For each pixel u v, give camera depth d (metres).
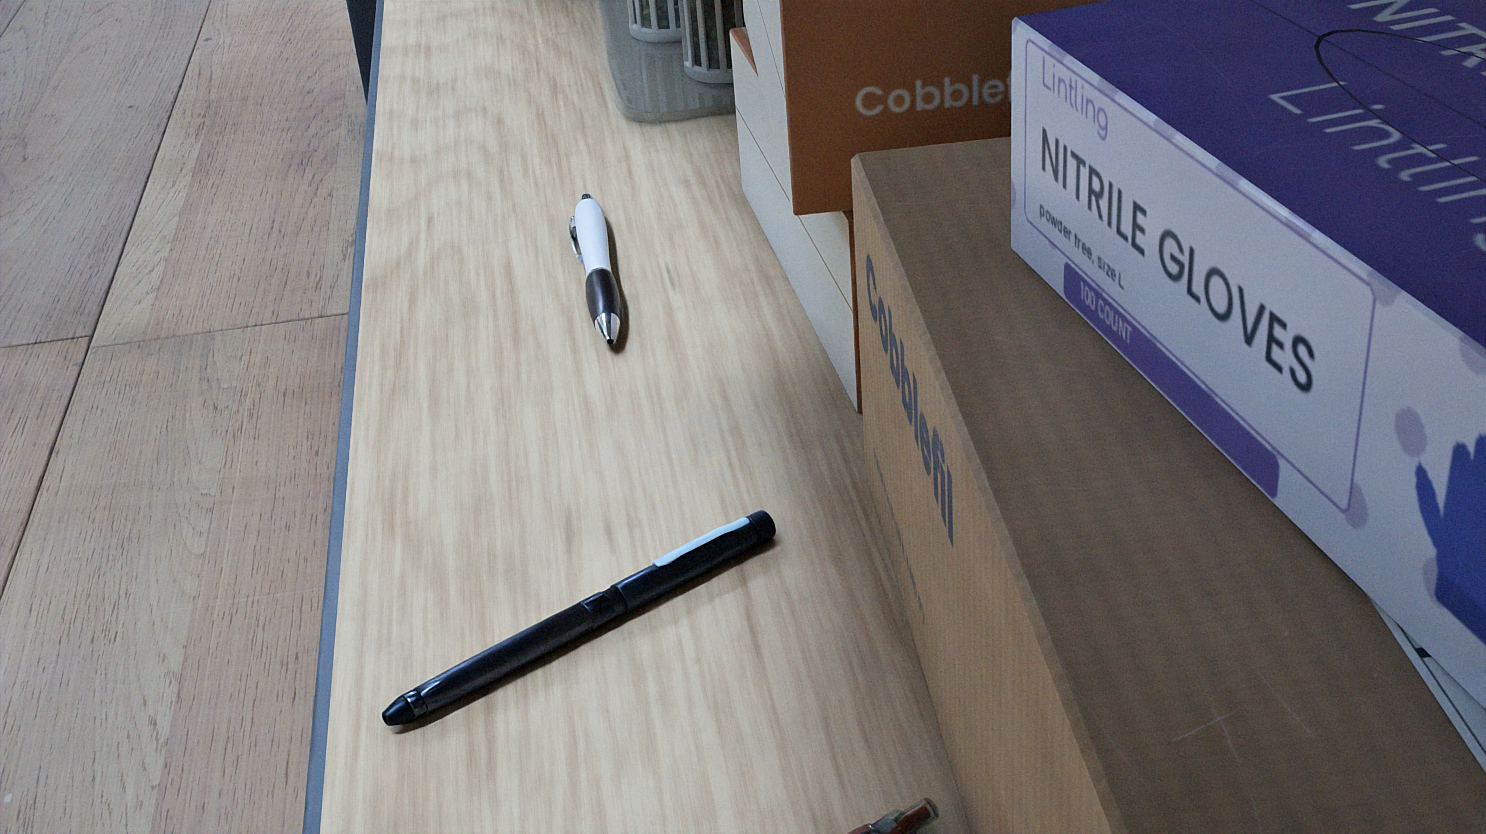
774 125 0.653
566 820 0.474
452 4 1.089
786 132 0.595
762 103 0.726
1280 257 0.344
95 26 1.666
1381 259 0.319
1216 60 0.408
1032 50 0.436
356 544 0.593
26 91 1.523
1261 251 0.350
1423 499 0.314
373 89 1.025
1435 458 0.308
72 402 1.044
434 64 0.998
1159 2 0.445
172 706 0.795
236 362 1.072
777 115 0.631
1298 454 0.353
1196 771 0.303
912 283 0.466
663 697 0.514
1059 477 0.383
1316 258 0.331
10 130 1.443
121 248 1.228
